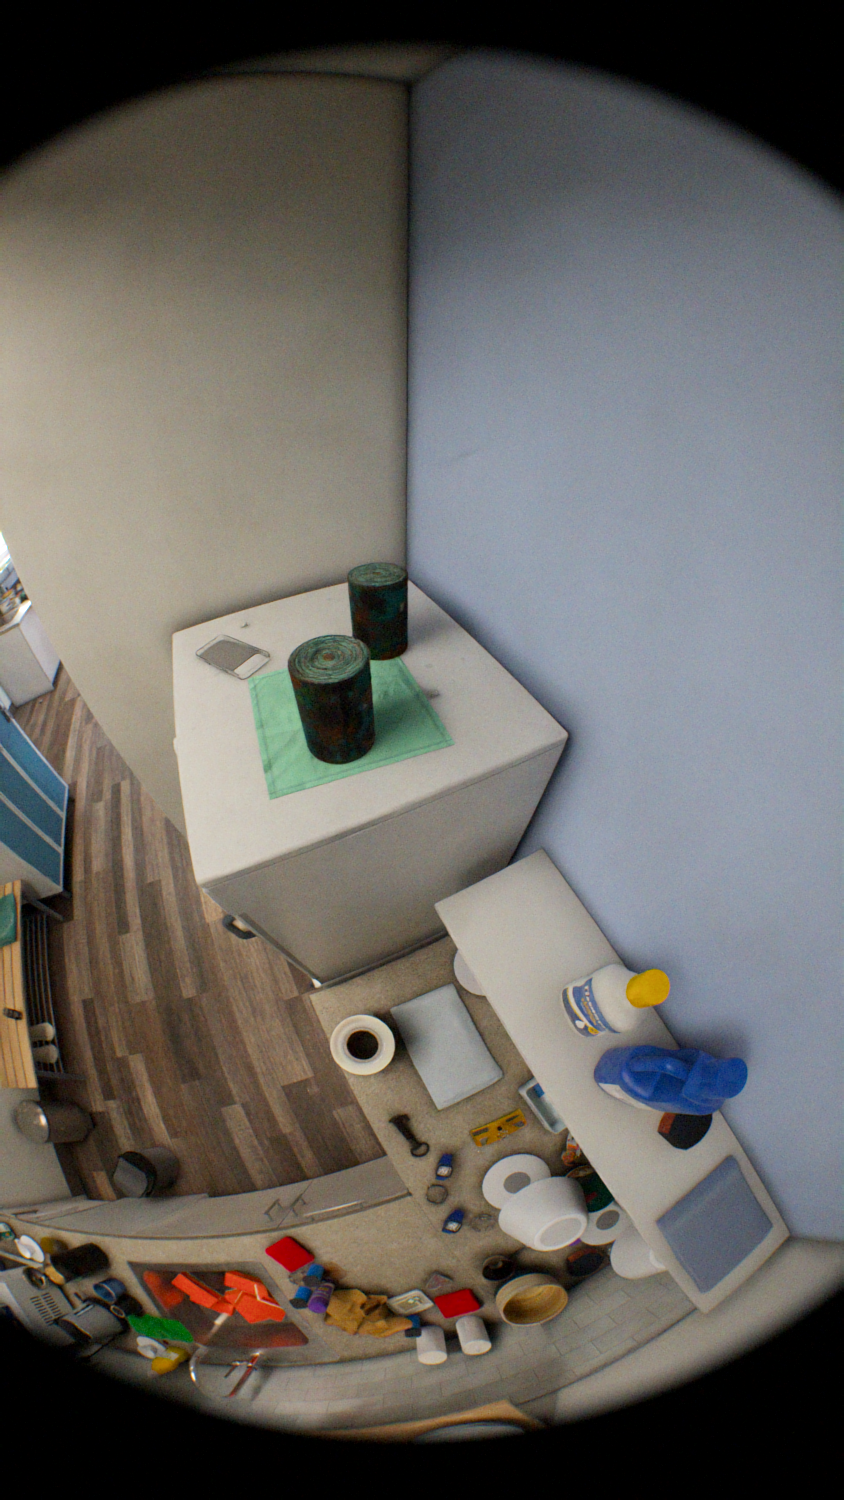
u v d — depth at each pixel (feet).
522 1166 2.101
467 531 2.225
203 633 2.512
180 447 1.769
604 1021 1.482
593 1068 1.654
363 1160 3.860
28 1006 4.459
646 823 1.690
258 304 1.294
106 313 0.907
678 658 1.283
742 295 0.353
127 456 1.635
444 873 2.475
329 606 2.686
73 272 0.563
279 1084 4.658
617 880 1.993
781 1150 0.722
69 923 6.013
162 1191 2.881
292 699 2.048
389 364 1.892
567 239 0.626
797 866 0.950
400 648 2.252
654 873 1.705
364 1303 1.000
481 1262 1.396
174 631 2.607
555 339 1.037
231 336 1.392
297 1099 4.513
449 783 1.709
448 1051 2.919
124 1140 3.396
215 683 2.152
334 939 2.516
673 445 0.918
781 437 0.574
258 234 0.900
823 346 0.266
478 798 1.909
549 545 1.687
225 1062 4.799
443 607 2.849
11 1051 3.024
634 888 1.871
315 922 2.144
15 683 9.939
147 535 2.048
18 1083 2.683
